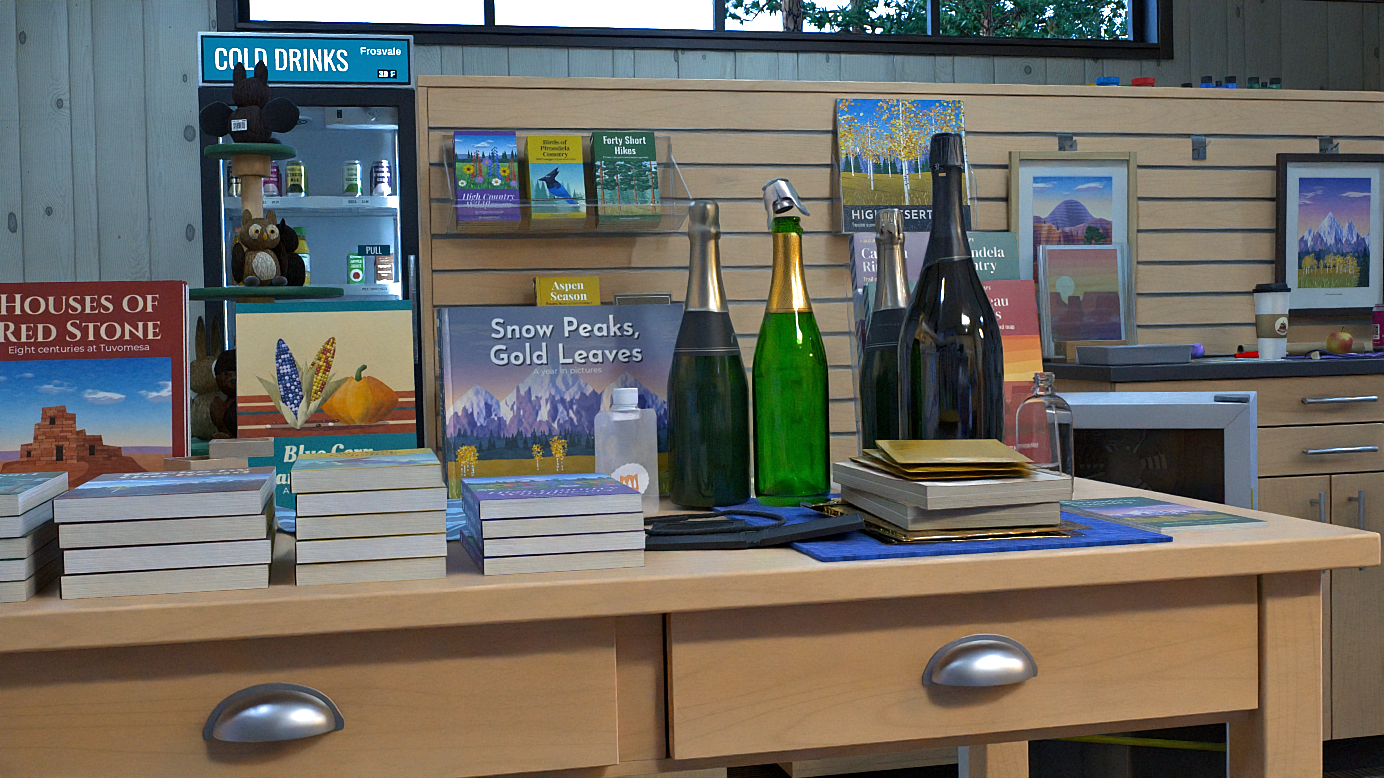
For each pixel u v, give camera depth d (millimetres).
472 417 1734
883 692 1299
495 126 3375
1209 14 6403
